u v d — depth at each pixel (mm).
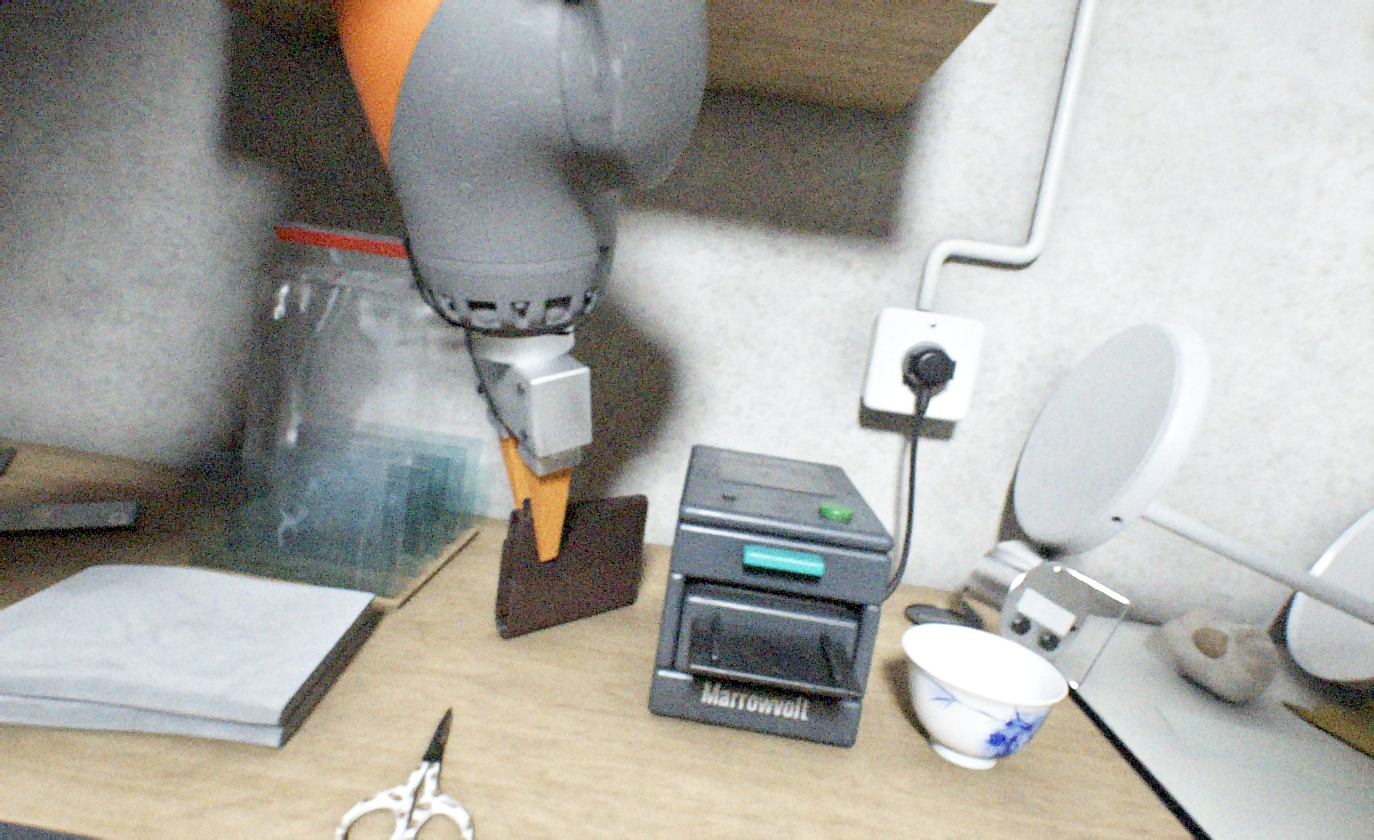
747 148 625
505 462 461
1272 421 627
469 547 599
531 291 345
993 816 355
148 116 655
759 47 498
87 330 686
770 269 637
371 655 417
